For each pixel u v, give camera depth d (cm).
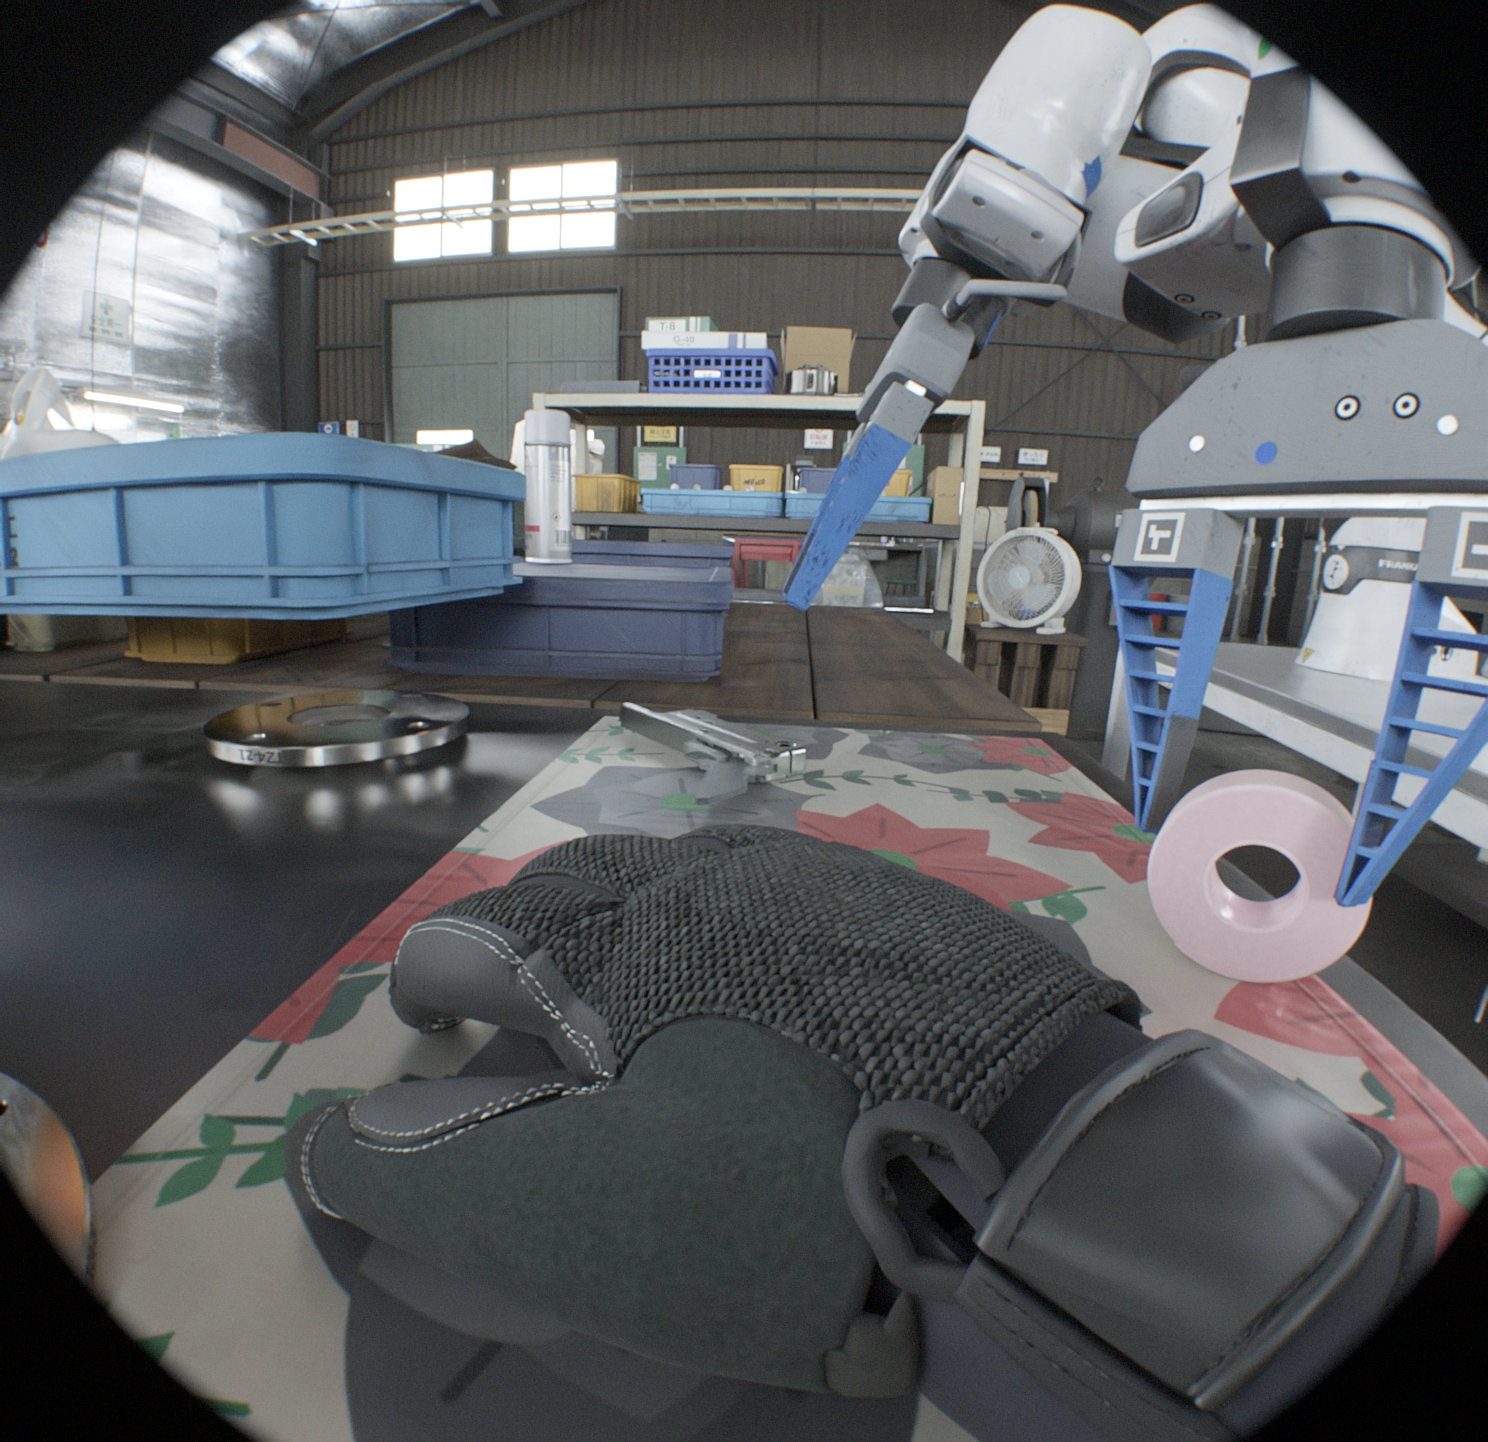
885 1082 9.9
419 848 32.8
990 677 281.6
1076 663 274.5
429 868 30.9
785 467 885.3
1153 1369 7.1
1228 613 852.8
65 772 39.8
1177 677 25.8
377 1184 11.3
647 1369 11.7
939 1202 13.4
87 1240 11.6
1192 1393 6.8
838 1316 8.5
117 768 41.1
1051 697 280.7
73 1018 19.2
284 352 888.4
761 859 15.5
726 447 885.1
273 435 35.6
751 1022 11.4
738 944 12.8
